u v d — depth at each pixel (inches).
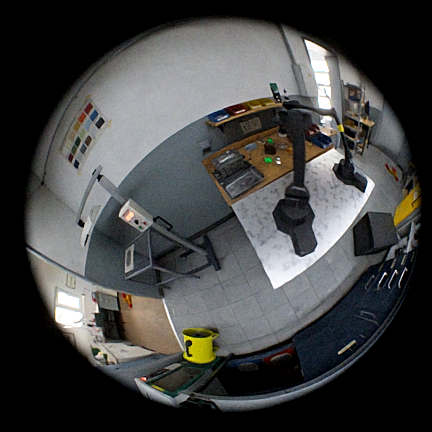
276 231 19.93
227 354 26.32
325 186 19.28
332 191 17.95
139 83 10.88
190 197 49.20
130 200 22.71
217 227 68.80
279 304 36.05
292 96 25.54
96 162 20.30
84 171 18.43
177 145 32.40
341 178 17.48
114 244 44.34
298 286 36.93
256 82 20.78
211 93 22.39
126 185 32.99
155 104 19.13
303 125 7.56
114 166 25.87
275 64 13.11
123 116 16.48
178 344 34.14
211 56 10.52
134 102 15.11
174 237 39.25
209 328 38.77
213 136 34.51
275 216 21.04
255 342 27.80
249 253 54.50
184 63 10.91
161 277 64.68
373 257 18.91
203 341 26.25
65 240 13.69
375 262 16.76
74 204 20.98
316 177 21.29
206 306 46.71
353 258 27.62
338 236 13.75
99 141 16.62
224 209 61.93
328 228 15.50
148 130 24.45
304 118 7.25
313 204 19.02
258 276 47.12
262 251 19.19
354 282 21.38
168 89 16.91
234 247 58.97
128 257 39.61
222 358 23.54
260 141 37.47
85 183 21.15
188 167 39.67
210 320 41.52
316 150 26.15
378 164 28.54
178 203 48.89
